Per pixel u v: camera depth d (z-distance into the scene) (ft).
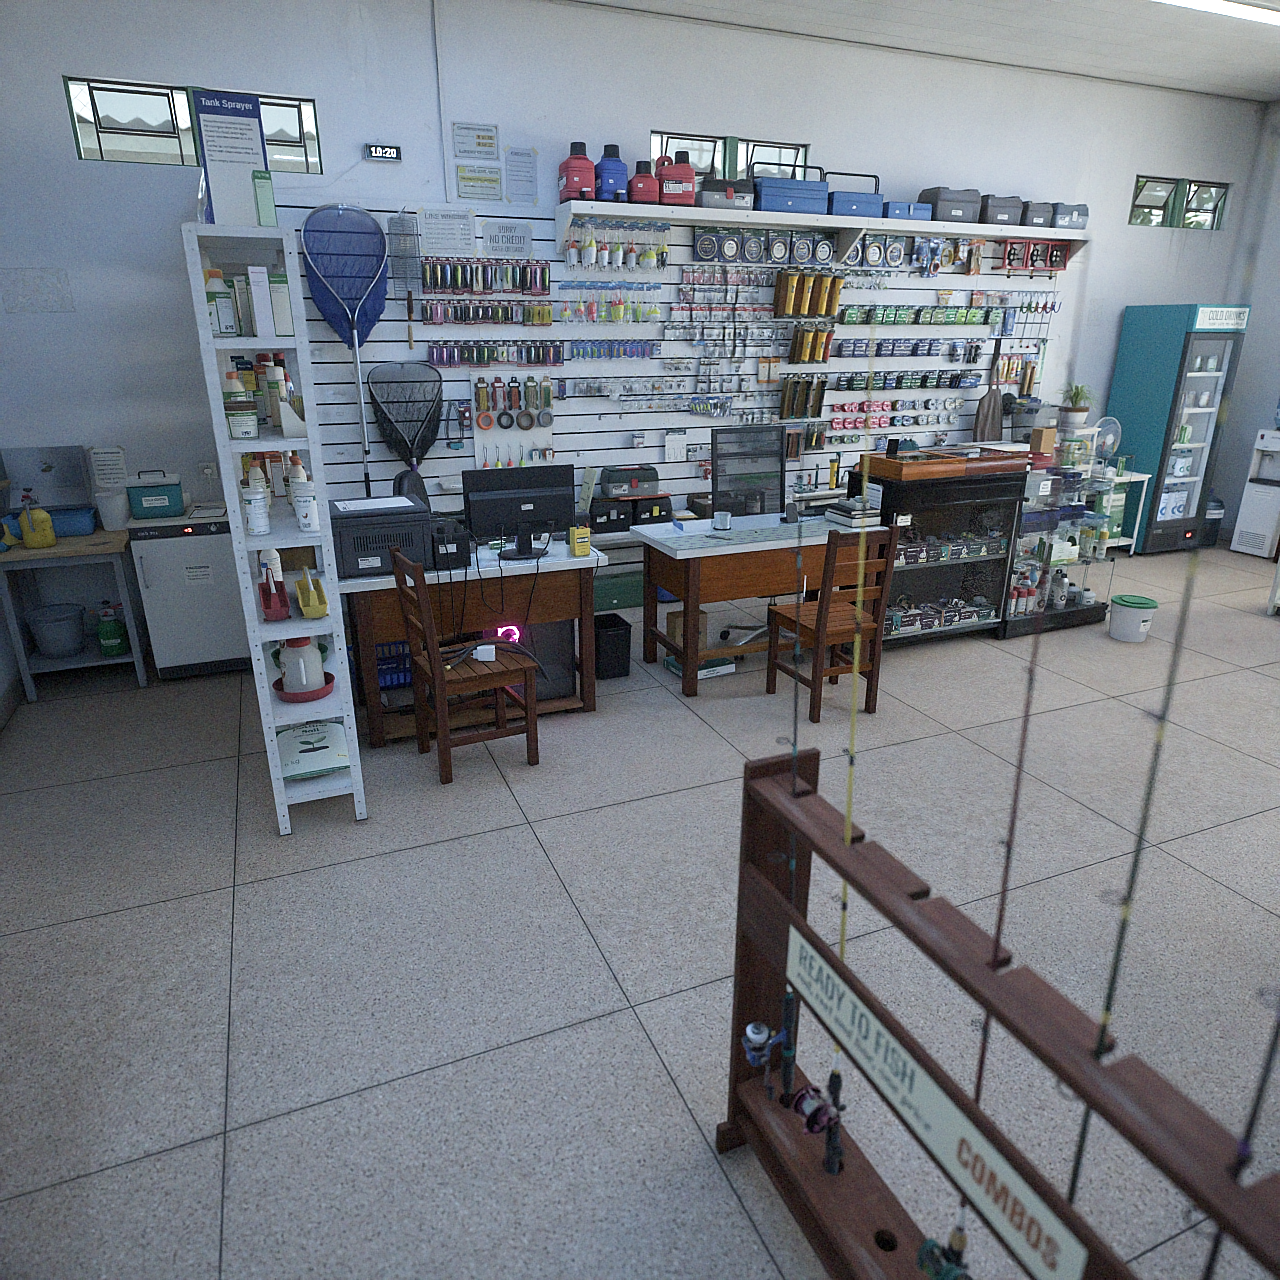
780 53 17.013
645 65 16.122
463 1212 5.826
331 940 8.429
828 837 4.631
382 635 11.880
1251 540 22.750
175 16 13.289
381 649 15.034
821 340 18.662
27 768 11.753
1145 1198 5.917
